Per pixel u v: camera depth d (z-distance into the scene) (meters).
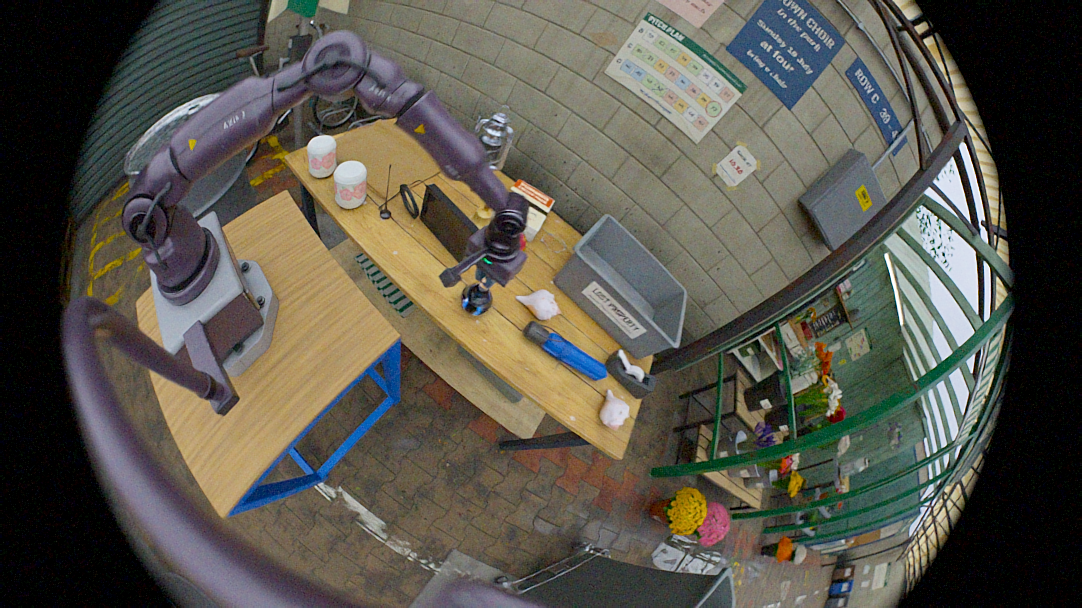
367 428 0.861
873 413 0.417
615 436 0.609
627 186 1.391
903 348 1.345
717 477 1.293
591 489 1.250
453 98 1.499
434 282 0.612
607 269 0.938
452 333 0.571
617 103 1.132
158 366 0.061
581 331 0.743
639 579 0.572
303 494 0.646
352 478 0.807
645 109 1.086
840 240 0.747
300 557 0.457
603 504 1.221
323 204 0.561
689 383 2.087
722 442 1.289
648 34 0.819
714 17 0.607
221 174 0.521
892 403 0.340
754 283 1.297
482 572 0.789
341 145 0.677
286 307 0.386
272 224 0.433
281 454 0.275
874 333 1.708
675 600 0.378
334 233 1.267
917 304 0.788
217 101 0.086
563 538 1.030
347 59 0.142
